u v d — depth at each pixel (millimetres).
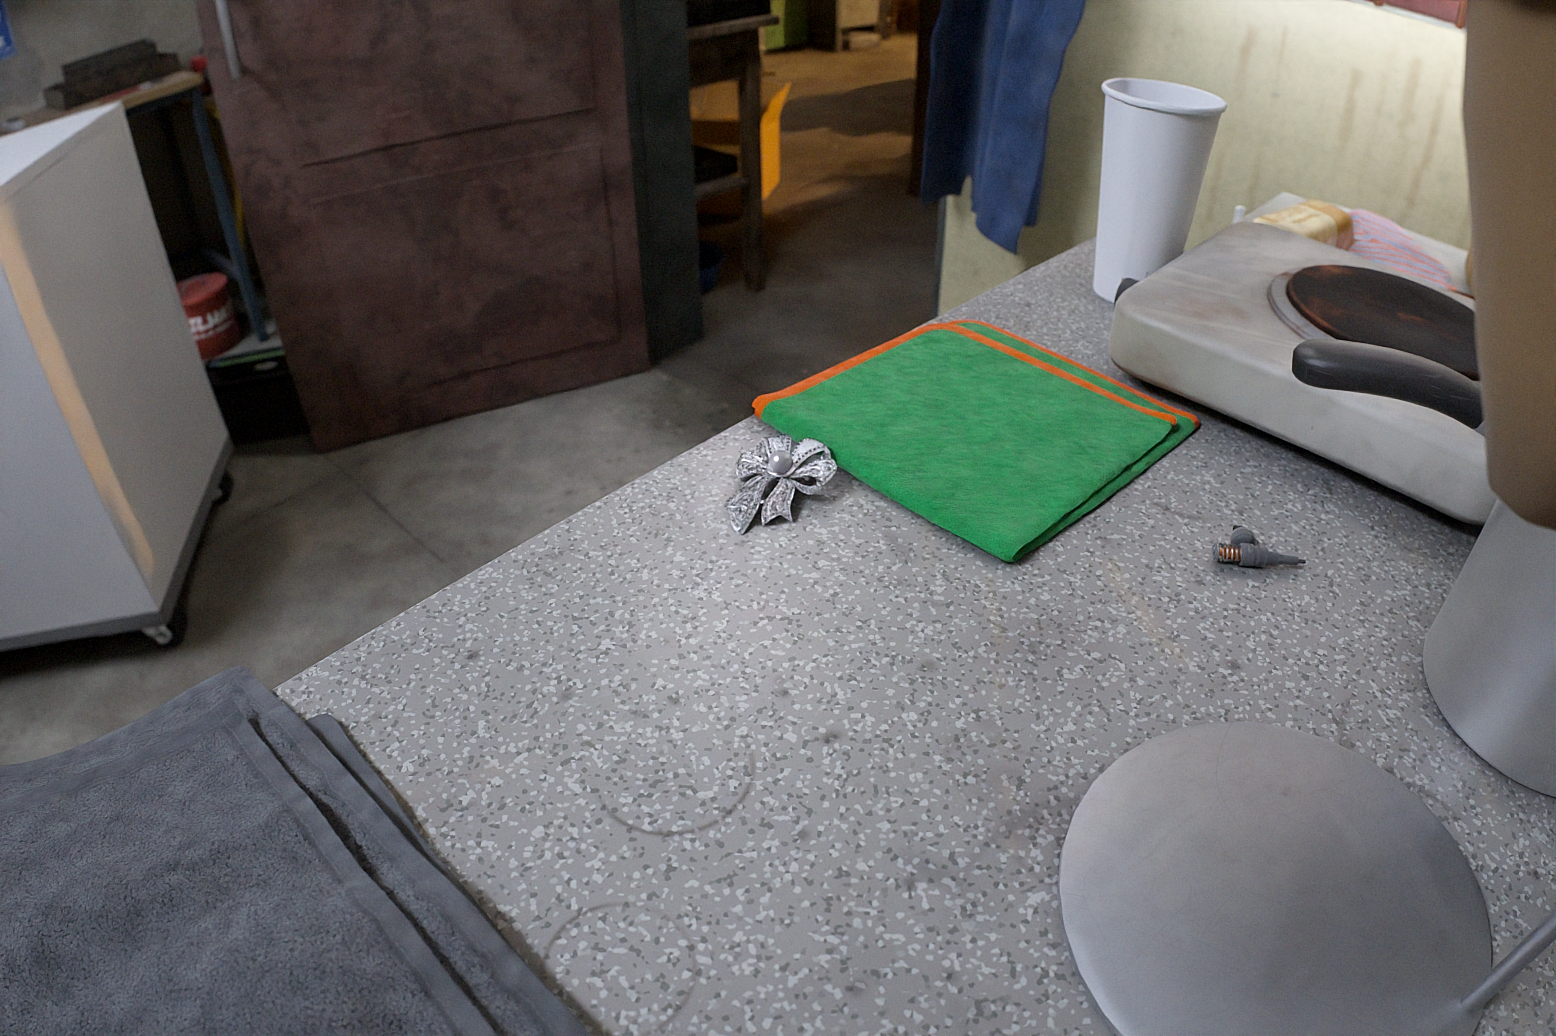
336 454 2141
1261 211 1035
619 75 1916
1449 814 322
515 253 2060
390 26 1648
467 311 2092
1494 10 126
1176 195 609
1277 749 347
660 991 285
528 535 1889
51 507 1332
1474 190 155
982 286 1593
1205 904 296
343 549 1859
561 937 299
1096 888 304
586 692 387
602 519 478
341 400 2081
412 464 2098
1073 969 287
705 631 414
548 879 317
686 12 2085
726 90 3506
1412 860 301
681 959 294
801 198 3469
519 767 356
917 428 525
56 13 2080
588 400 2302
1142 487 496
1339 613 415
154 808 306
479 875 317
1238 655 396
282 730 353
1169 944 285
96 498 1349
